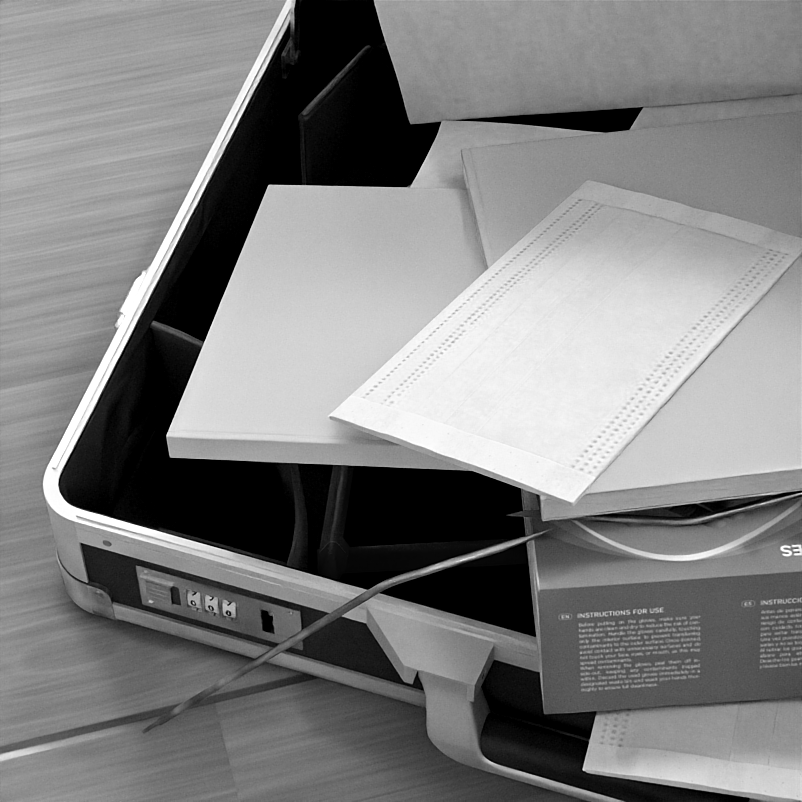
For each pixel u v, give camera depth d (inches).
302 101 39.29
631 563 27.68
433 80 36.56
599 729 28.58
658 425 28.46
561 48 35.65
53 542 34.29
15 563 34.05
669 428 28.39
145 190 38.84
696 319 30.19
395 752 32.06
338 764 31.94
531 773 31.07
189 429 29.78
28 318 37.05
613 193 33.14
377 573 33.64
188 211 34.69
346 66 37.03
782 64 35.46
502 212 33.05
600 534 28.19
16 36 41.22
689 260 31.40
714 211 32.62
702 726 28.46
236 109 36.01
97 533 31.18
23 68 40.70
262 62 36.68
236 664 32.96
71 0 41.83
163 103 40.15
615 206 32.83
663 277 31.06
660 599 27.53
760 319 30.24
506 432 28.44
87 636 33.25
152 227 38.30
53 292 37.40
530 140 36.22
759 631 27.89
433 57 36.13
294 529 31.55
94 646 33.14
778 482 27.68
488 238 32.50
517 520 34.24
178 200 38.69
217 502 34.44
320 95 36.59
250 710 32.48
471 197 33.56
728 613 27.70
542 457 27.97
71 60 40.83
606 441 28.16
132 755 32.02
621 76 35.99
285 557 33.81
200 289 36.00
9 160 39.27
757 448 27.91
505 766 31.15
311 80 39.54
